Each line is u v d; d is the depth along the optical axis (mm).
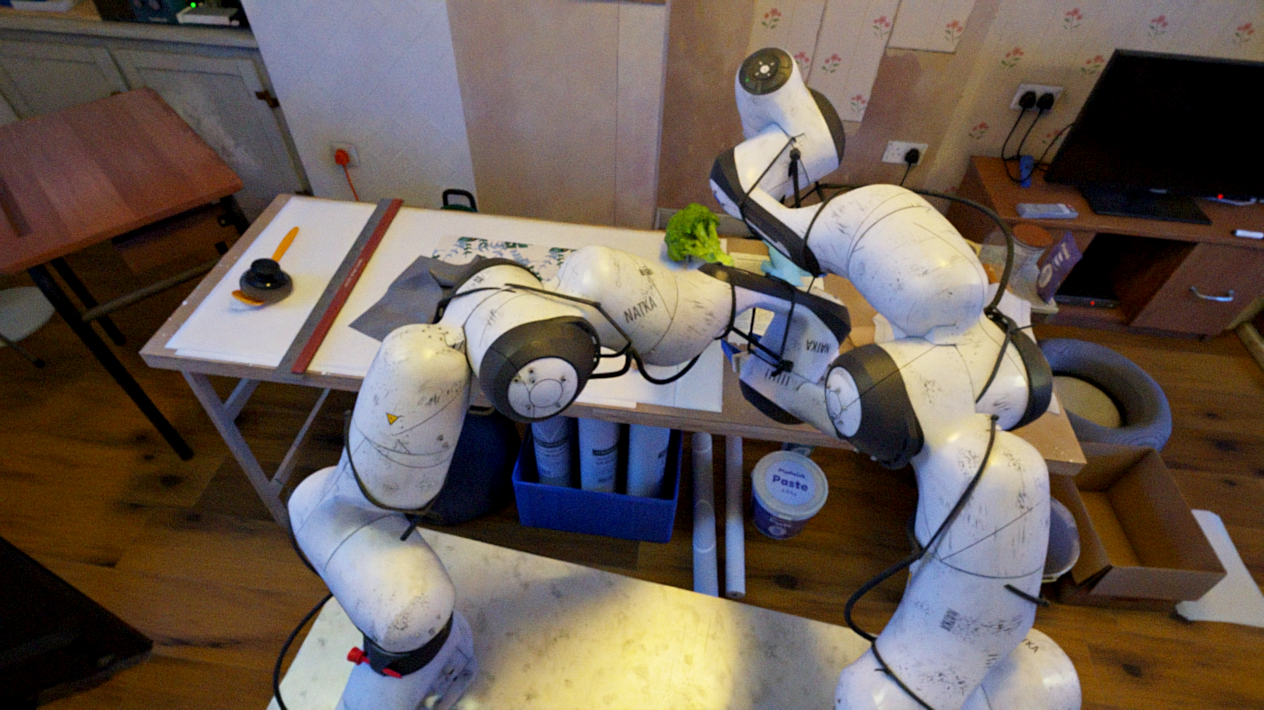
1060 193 2218
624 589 1077
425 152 2345
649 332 679
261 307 1331
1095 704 1546
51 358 2185
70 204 1496
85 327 1539
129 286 2443
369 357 1246
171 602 1640
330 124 2308
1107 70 1876
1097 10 2016
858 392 593
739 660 1005
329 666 979
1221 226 2115
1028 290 1824
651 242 1524
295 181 2514
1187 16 1996
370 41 2069
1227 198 2106
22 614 1255
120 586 1663
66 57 2242
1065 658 655
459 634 942
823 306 819
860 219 660
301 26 2060
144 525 1781
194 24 2176
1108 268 2521
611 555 1768
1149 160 2047
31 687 1383
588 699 960
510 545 1778
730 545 1752
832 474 1971
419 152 2348
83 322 1531
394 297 1353
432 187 2454
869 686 632
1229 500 1952
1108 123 1979
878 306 642
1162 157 2034
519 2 1928
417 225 1540
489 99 2166
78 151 1654
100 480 1872
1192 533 1632
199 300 1340
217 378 2149
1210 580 1544
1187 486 1982
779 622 1047
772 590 1715
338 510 698
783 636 1032
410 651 844
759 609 1061
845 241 673
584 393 1202
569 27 1963
